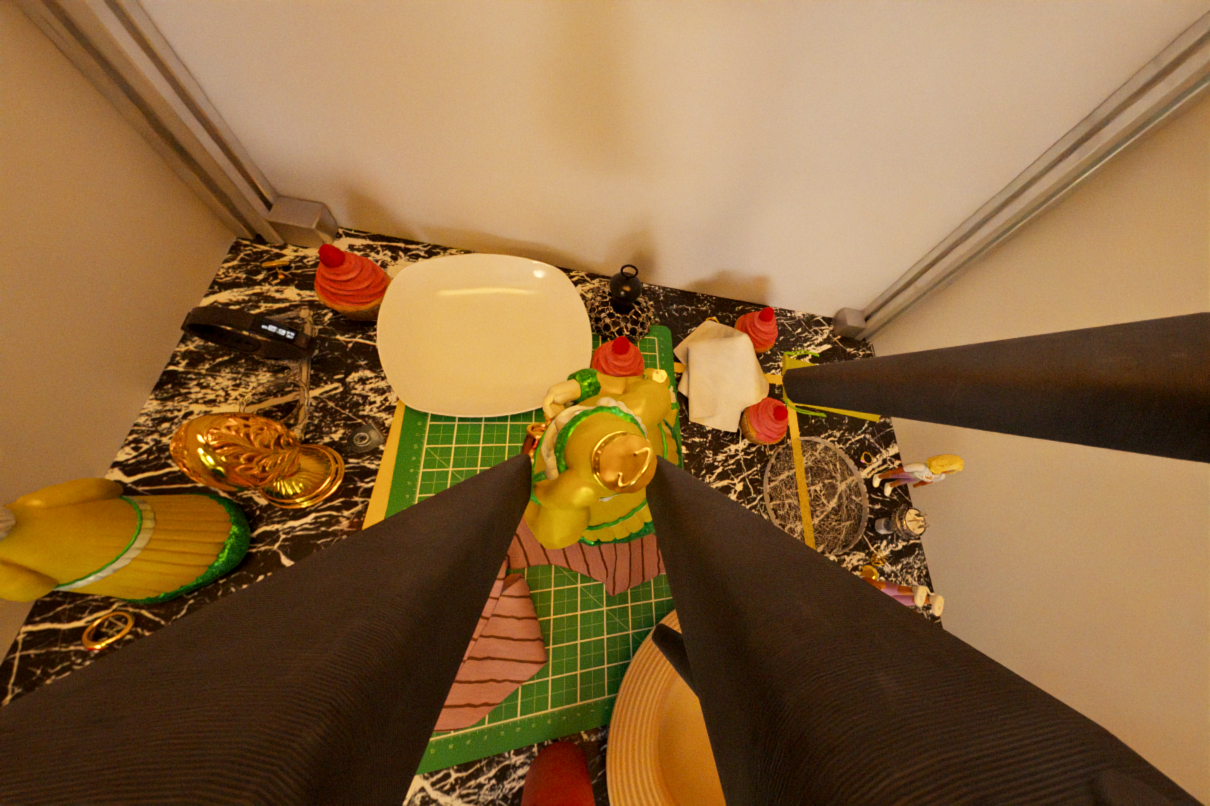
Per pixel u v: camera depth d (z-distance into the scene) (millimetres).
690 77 345
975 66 349
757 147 406
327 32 303
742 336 505
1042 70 355
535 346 483
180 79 315
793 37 322
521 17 302
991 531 486
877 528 556
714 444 525
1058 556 419
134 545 269
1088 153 391
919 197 474
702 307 609
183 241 370
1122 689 363
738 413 538
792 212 484
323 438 384
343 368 413
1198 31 325
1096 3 313
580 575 411
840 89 360
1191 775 321
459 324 462
